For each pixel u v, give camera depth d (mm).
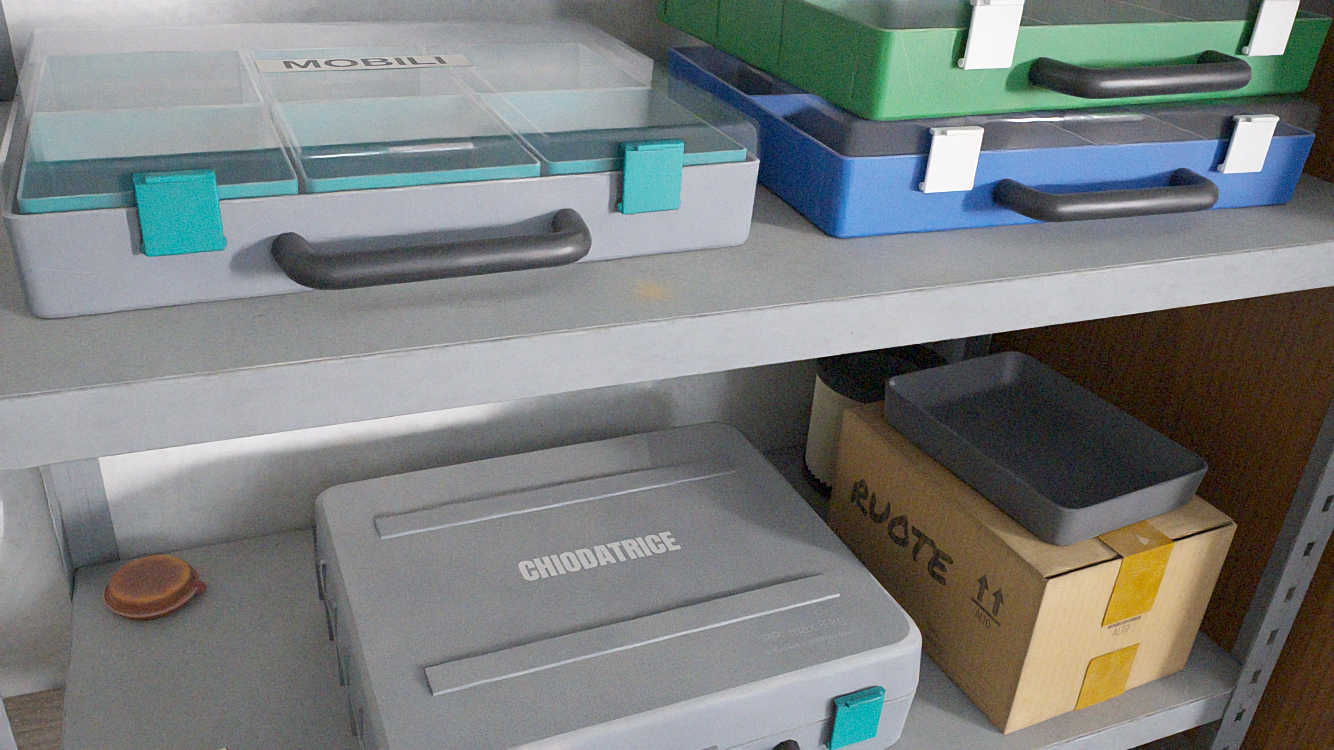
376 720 635
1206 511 801
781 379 1090
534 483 855
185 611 841
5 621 893
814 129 694
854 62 548
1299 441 830
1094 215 589
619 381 491
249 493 924
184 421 422
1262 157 655
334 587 742
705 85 715
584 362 479
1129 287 590
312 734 744
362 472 956
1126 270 583
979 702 803
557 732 635
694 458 902
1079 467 837
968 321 556
